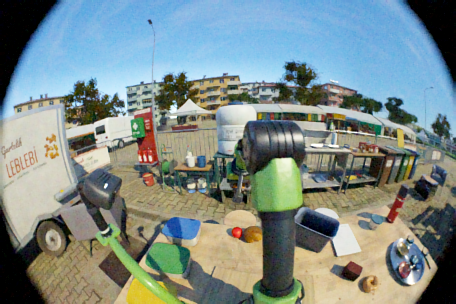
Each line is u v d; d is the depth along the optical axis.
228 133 2.022
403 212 0.892
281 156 0.128
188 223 0.608
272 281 0.109
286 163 0.126
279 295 0.098
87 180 0.144
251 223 1.087
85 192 0.140
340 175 2.235
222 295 0.308
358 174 2.033
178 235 0.526
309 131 2.258
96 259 0.747
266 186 0.127
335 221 0.444
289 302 0.089
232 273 0.400
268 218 0.125
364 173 2.147
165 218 1.728
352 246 0.381
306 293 0.264
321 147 1.820
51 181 0.661
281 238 0.118
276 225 0.123
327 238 0.379
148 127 2.431
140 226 1.494
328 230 0.465
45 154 0.568
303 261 0.412
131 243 1.176
